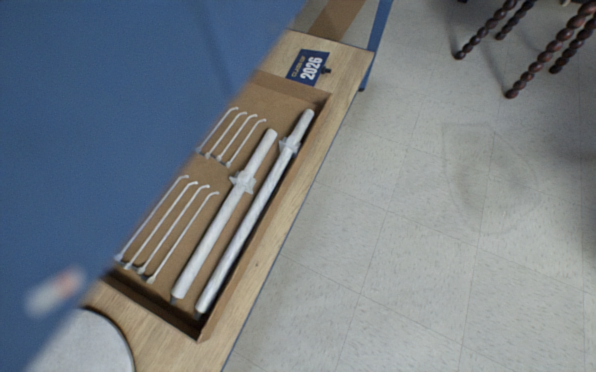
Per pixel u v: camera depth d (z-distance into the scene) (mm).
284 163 677
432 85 1107
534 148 945
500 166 918
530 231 810
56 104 72
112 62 82
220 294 575
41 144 73
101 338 529
